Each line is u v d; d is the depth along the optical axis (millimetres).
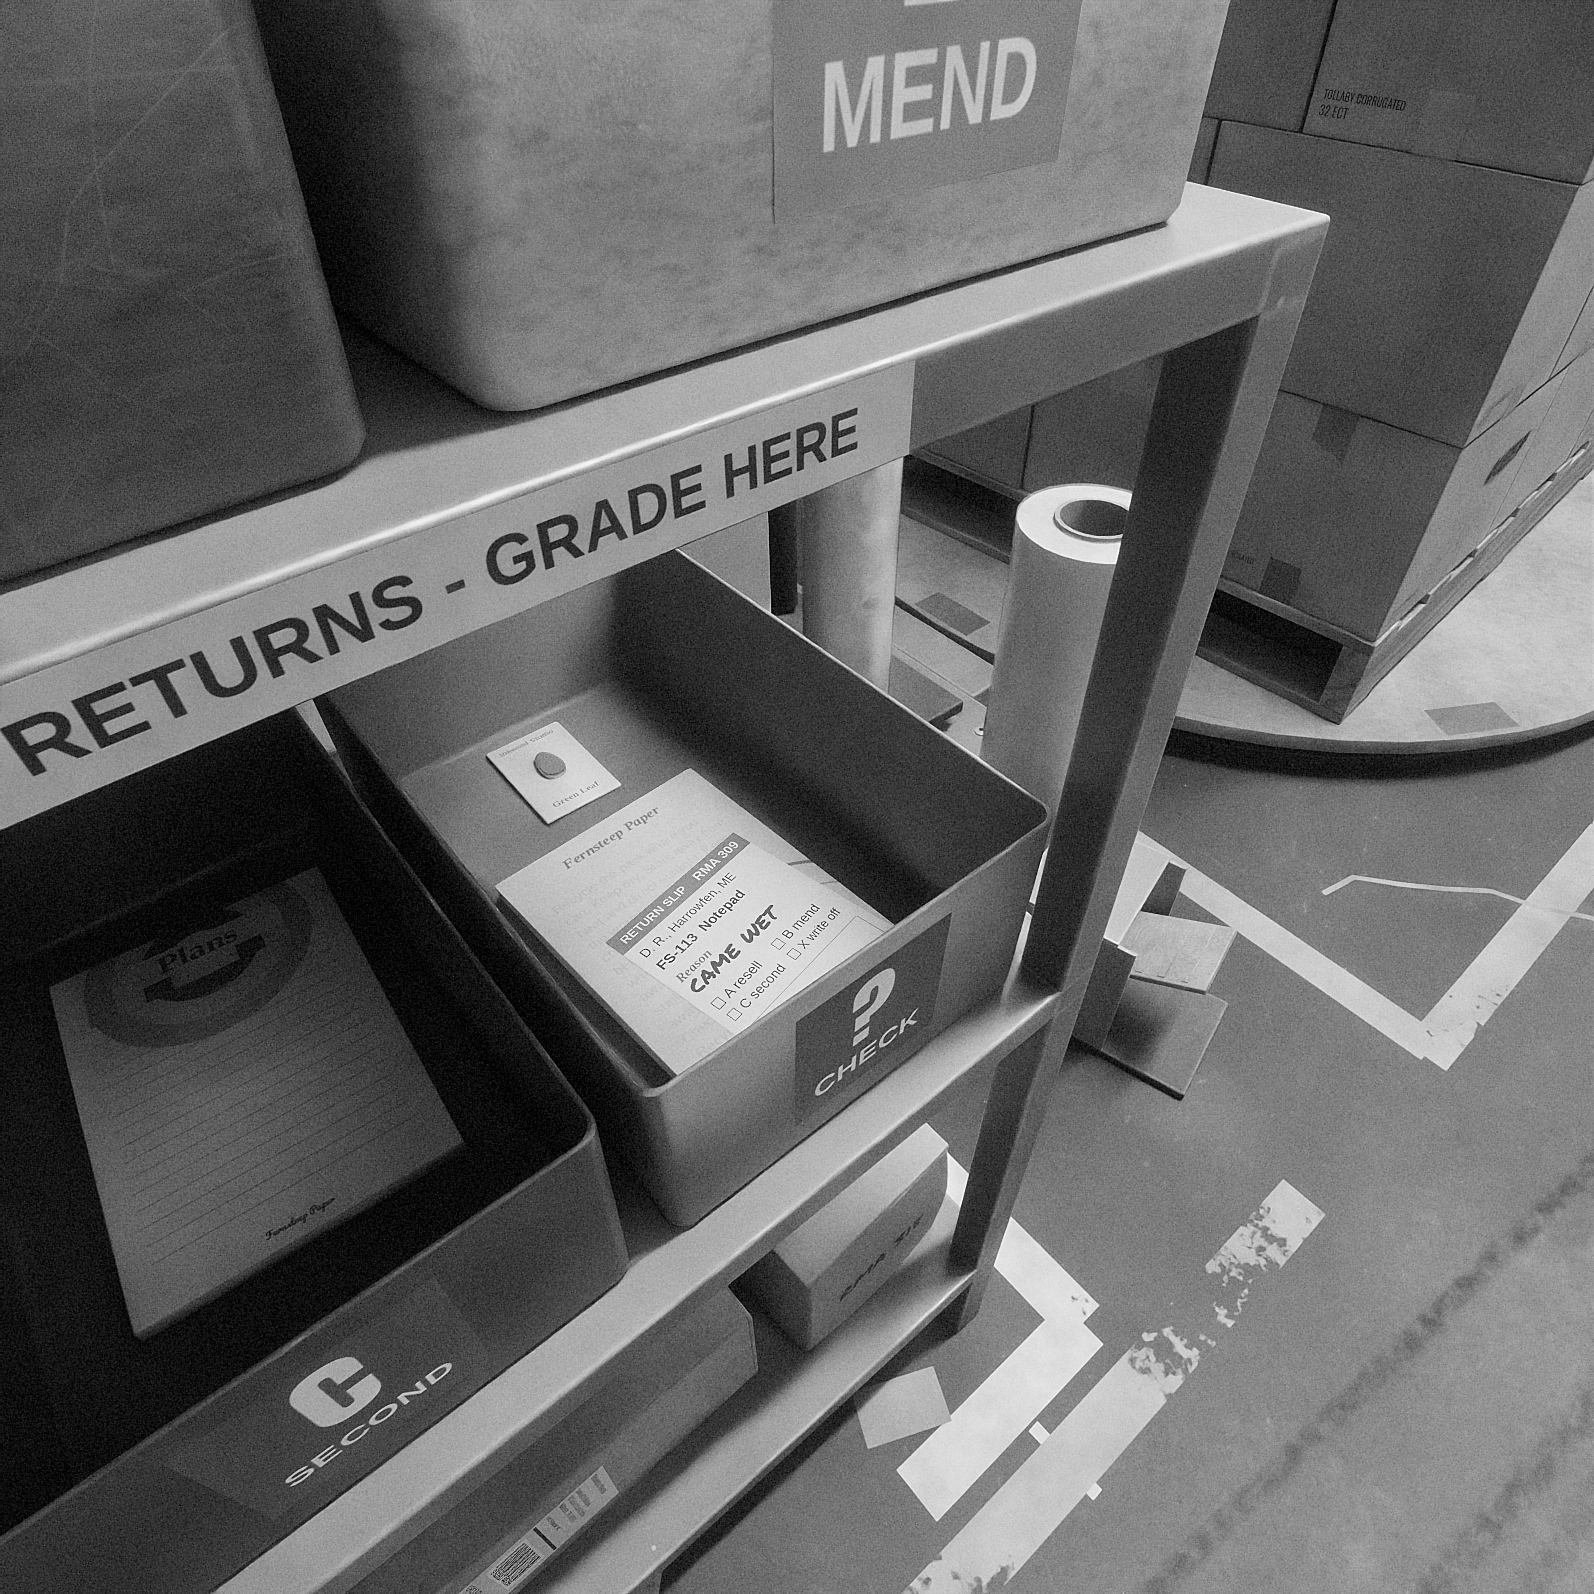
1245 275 288
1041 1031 587
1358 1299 960
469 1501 609
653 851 610
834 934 563
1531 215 1009
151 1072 506
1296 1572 806
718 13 175
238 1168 470
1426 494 1219
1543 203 996
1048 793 1198
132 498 158
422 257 182
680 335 207
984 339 233
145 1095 497
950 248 241
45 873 553
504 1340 400
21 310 136
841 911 575
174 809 583
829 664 562
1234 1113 1104
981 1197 758
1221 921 1298
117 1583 316
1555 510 1910
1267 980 1231
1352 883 1341
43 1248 452
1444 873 1352
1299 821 1425
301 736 542
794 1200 471
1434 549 1330
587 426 195
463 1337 375
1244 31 1116
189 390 155
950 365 230
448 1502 397
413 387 210
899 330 230
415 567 172
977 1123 1100
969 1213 789
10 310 135
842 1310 784
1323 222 300
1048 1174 1057
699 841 615
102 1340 423
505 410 196
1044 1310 959
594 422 196
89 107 129
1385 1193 1036
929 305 242
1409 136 1052
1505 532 1641
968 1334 944
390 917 586
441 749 684
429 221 173
